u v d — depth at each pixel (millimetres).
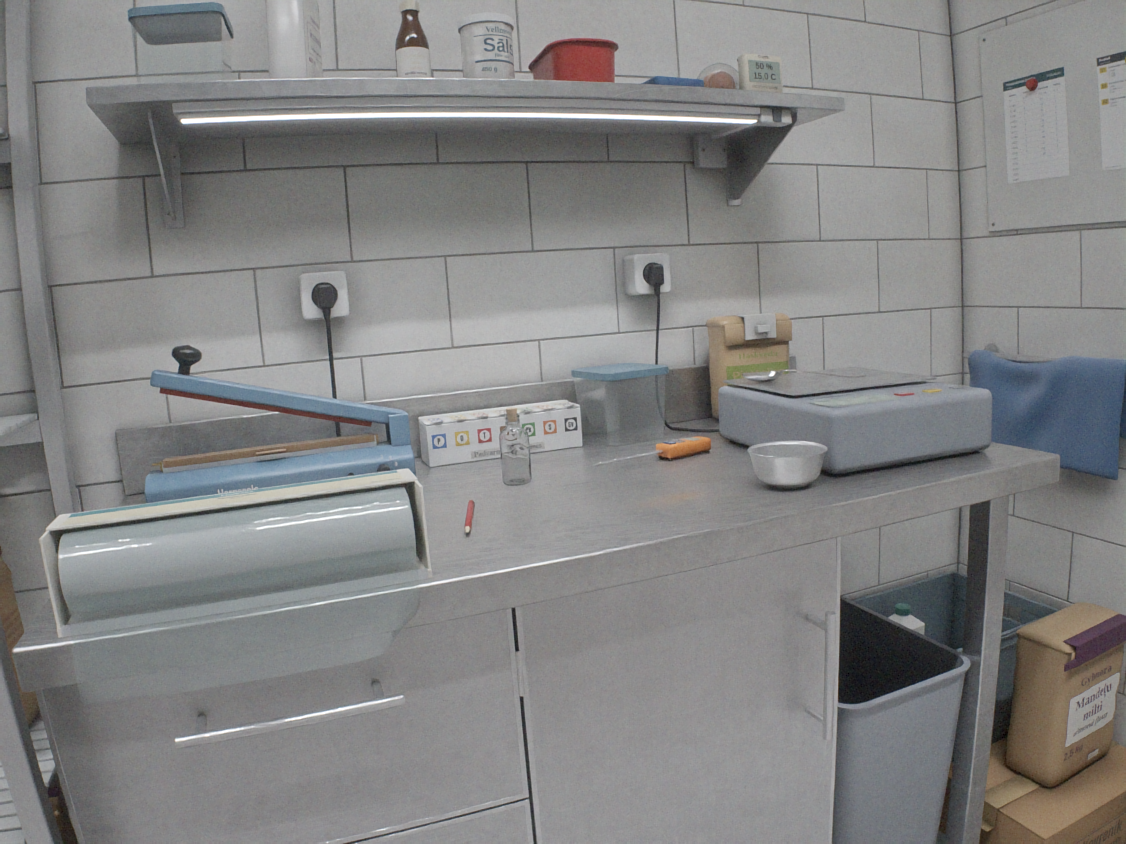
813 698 912
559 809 805
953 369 1690
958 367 1695
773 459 902
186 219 1113
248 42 1110
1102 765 1284
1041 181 1437
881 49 1523
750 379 1161
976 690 1091
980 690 1086
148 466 1120
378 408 1089
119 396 1108
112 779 638
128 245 1087
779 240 1484
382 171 1208
